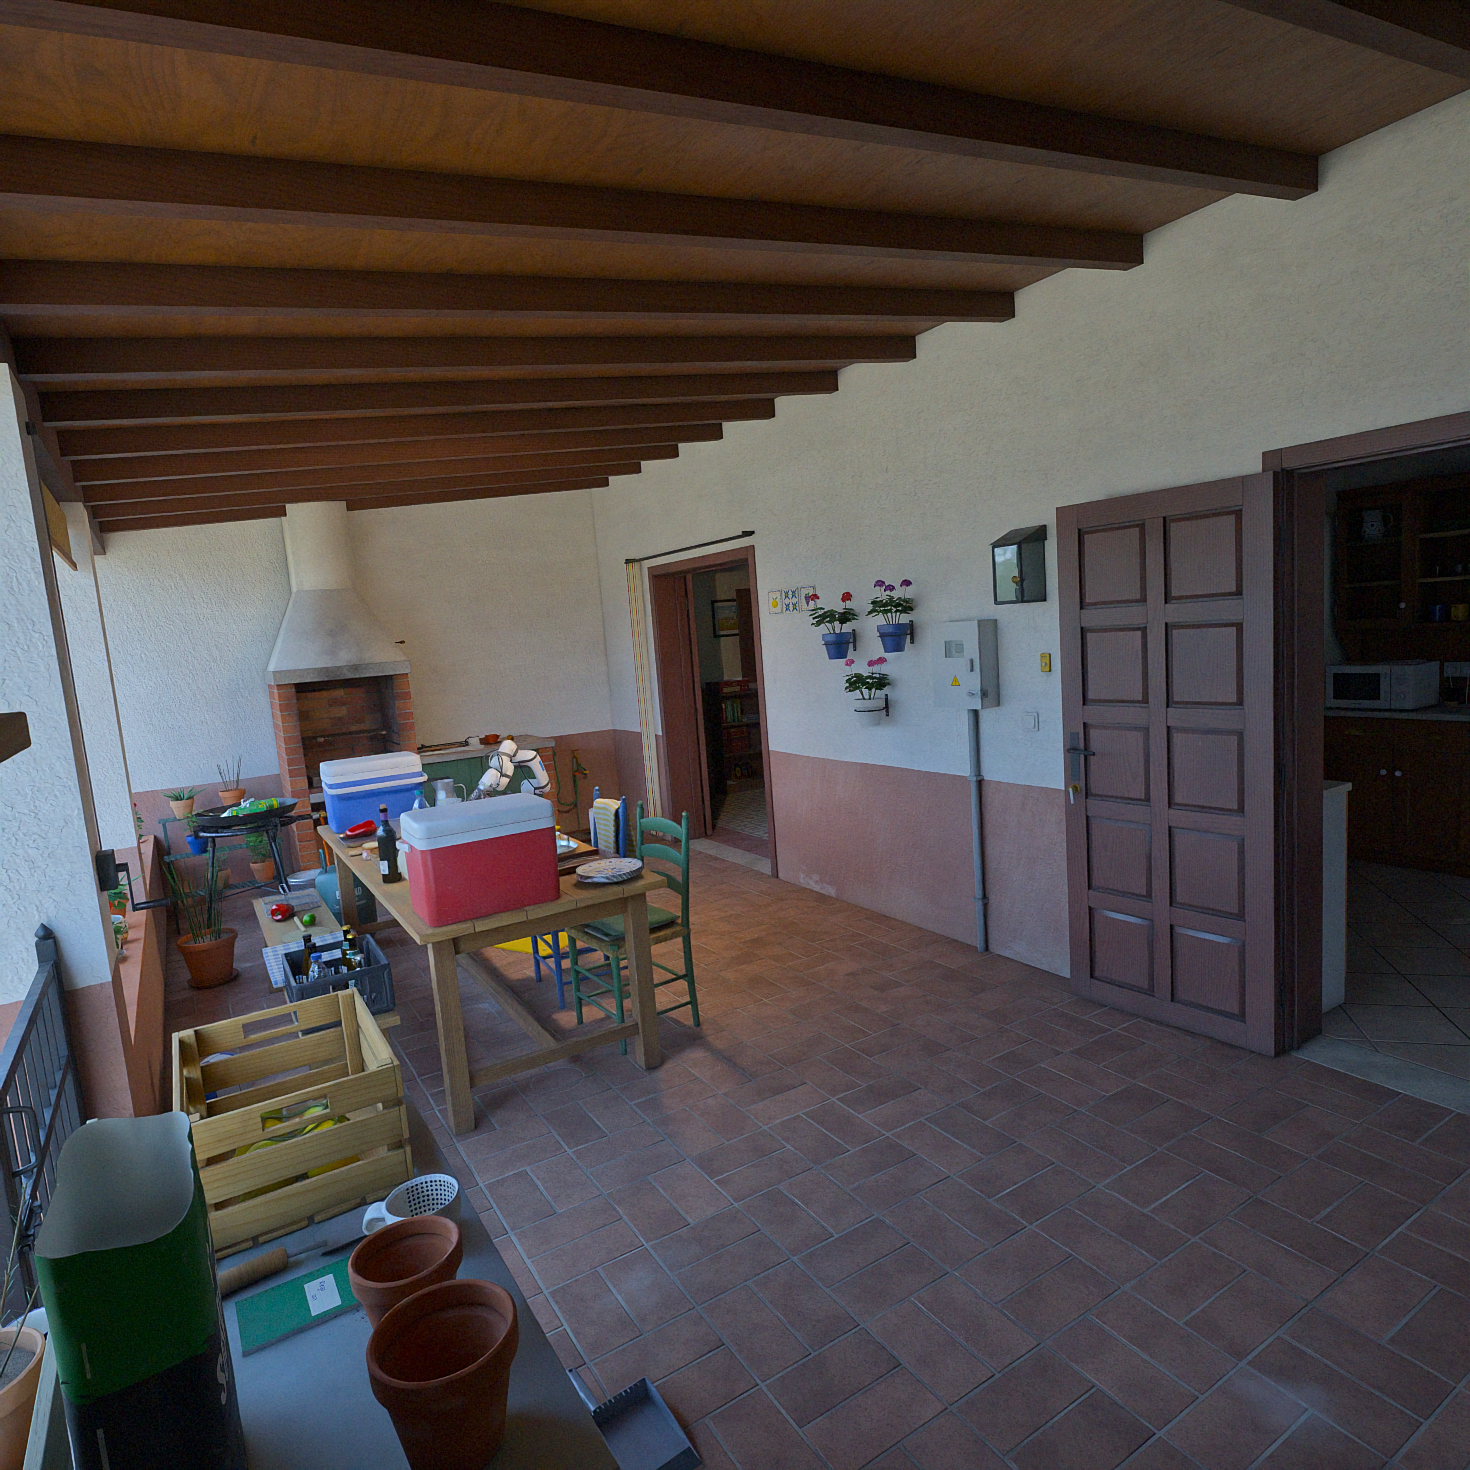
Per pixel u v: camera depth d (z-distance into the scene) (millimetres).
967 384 4112
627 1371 2082
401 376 3628
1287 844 3181
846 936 4811
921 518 4465
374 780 4784
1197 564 3214
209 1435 796
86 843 2376
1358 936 4289
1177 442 3318
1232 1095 3026
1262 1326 2073
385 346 3119
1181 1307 2146
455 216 2068
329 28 1382
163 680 6199
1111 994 3719
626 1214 2645
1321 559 3173
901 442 4514
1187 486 3203
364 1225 1248
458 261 2564
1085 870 3738
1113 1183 2618
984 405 4046
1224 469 3187
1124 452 3502
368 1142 1396
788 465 5324
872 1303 2231
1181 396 3283
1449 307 2591
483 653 7327
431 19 1457
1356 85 2353
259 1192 1380
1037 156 2227
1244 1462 1754
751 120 1827
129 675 6096
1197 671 3265
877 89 1925
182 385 3292
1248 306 3049
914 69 1928
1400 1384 1898
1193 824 3350
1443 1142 2692
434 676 7138
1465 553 5153
